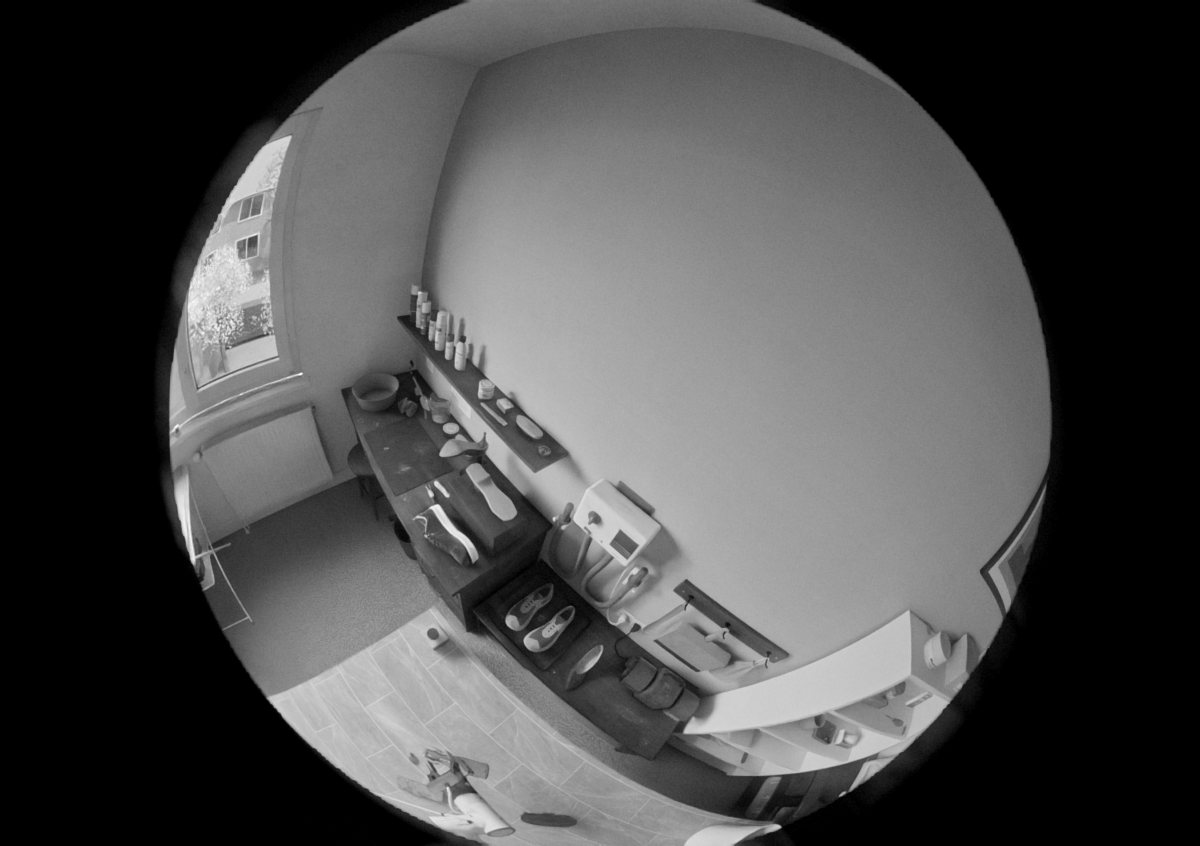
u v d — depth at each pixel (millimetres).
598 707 911
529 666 980
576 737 1014
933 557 422
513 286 984
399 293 1355
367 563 1328
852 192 367
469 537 1061
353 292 1123
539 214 825
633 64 468
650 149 569
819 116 322
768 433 643
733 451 707
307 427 1163
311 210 685
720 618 852
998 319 231
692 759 981
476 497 1052
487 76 727
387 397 1321
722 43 320
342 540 1340
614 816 382
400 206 1046
